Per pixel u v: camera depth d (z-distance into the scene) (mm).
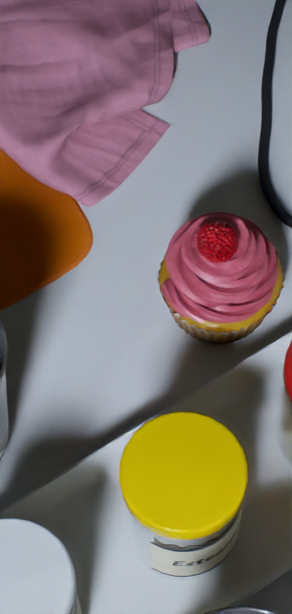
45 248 720
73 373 687
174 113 763
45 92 760
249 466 660
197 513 564
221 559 620
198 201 735
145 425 583
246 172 743
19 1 781
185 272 661
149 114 761
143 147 750
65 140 740
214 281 652
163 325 699
